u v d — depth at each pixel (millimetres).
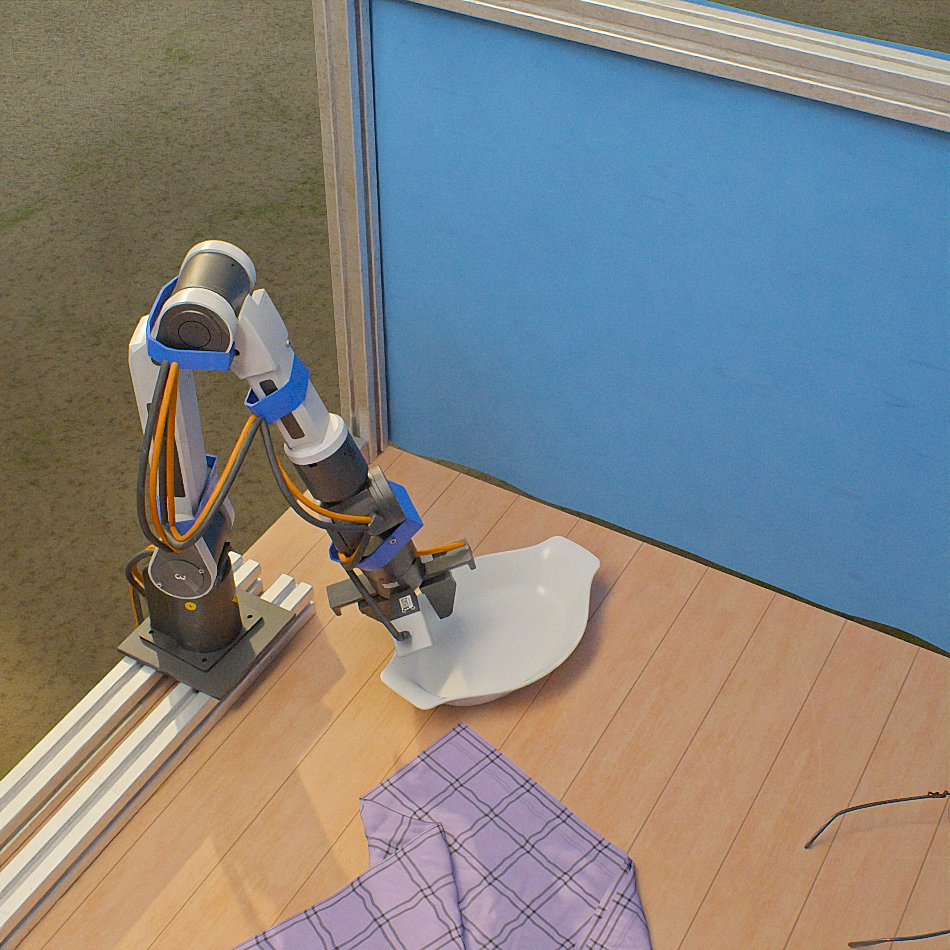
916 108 1138
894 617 1529
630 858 1308
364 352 1624
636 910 1259
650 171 1358
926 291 1286
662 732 1429
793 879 1303
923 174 1222
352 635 1524
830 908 1281
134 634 1460
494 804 1360
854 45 1164
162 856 1318
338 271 1569
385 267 1593
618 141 1358
